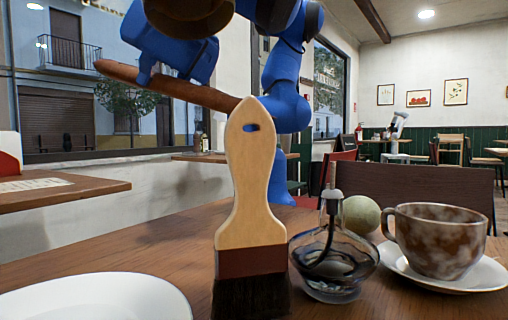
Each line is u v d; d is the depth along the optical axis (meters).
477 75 5.352
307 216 0.542
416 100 5.916
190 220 0.523
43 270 0.335
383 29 5.332
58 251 0.389
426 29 5.631
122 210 1.822
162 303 0.247
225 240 0.229
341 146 4.407
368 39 6.216
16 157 1.110
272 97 0.783
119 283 0.279
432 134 5.800
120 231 0.467
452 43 5.524
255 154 0.230
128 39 0.388
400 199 0.945
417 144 5.956
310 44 4.193
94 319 0.236
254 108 0.227
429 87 5.780
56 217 1.512
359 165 1.031
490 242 0.409
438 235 0.277
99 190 0.853
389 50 6.128
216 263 0.227
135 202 1.897
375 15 4.721
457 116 5.562
